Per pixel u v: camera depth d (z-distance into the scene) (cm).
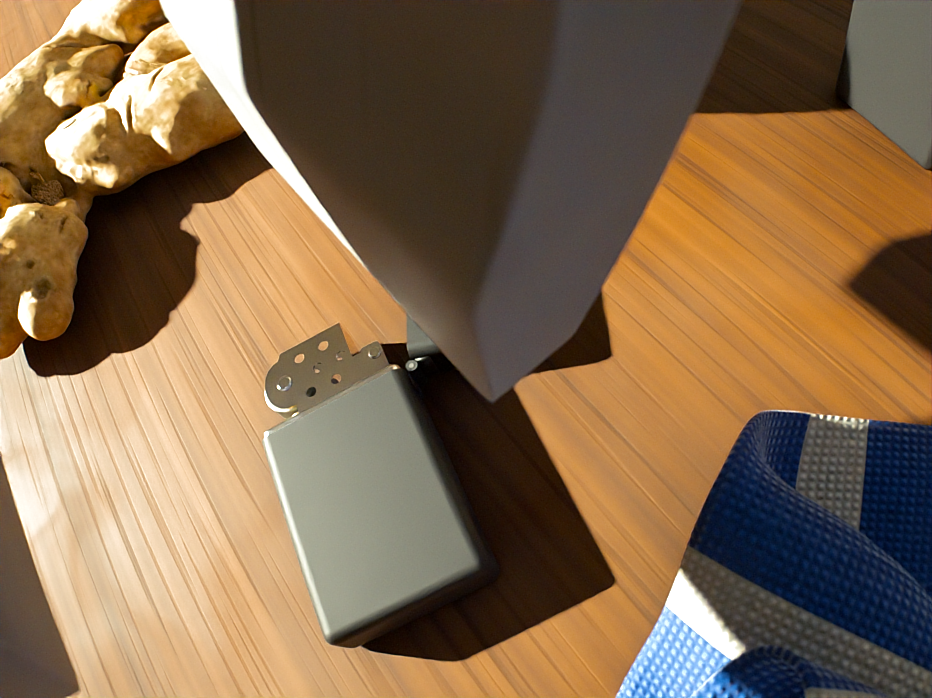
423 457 11.3
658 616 10.4
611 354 12.6
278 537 12.4
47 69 16.6
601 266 6.0
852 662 8.0
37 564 13.3
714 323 12.4
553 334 6.6
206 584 12.3
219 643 11.7
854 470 10.4
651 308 12.8
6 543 5.3
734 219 13.3
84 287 16.7
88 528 13.4
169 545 12.8
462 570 10.3
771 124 14.1
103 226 17.6
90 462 14.1
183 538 12.8
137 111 15.9
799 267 12.5
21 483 14.4
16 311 14.7
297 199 16.2
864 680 7.9
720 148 14.1
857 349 11.5
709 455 11.3
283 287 15.0
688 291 12.8
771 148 13.8
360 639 10.6
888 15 11.3
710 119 14.5
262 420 13.6
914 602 8.1
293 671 11.2
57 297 15.0
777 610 8.4
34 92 16.3
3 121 15.9
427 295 5.7
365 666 11.0
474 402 12.7
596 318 12.9
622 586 10.7
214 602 12.1
